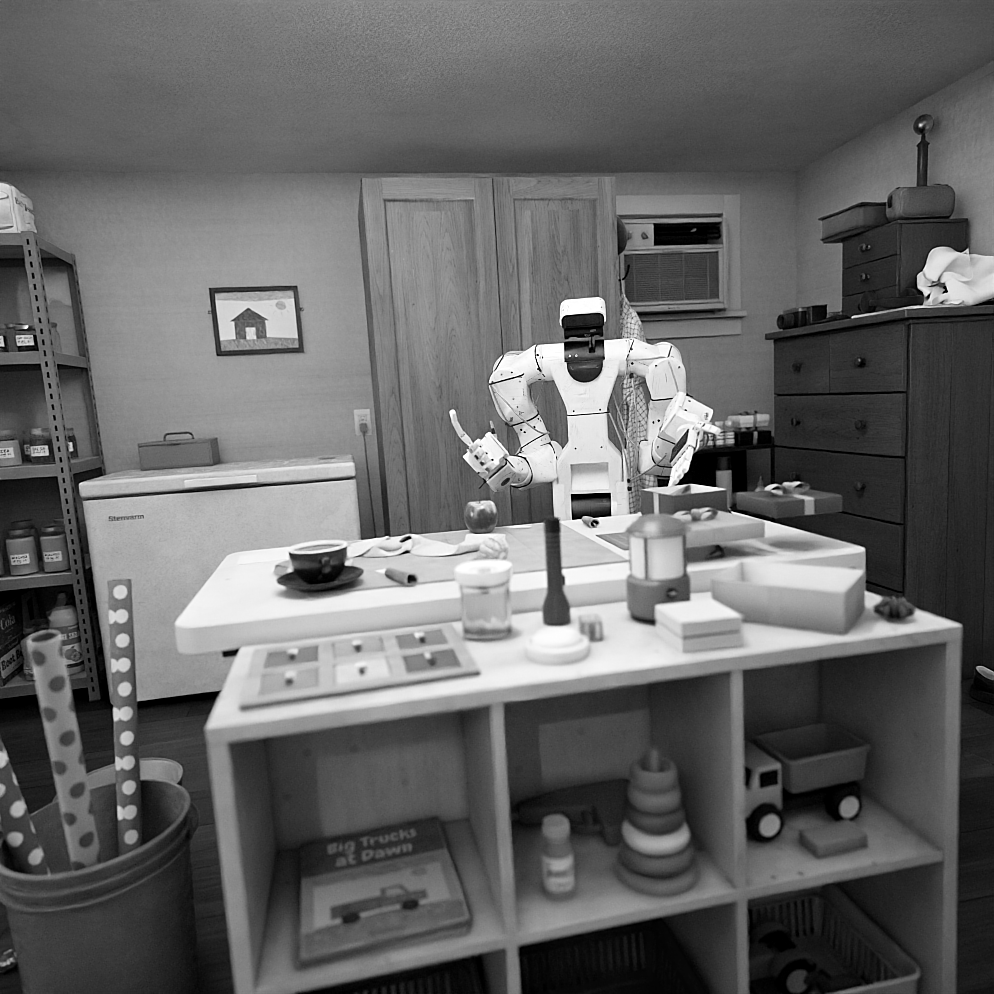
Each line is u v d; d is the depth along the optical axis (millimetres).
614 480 2168
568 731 1295
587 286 2911
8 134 2634
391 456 2840
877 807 1239
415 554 1558
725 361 3692
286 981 942
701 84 2569
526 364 2112
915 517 2475
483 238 2807
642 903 1041
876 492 2574
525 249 2846
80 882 1184
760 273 3671
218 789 890
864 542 2656
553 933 1007
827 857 1118
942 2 2147
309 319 3274
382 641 1123
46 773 2321
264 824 1114
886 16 2200
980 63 2574
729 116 2876
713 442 3589
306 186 3205
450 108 2625
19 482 3126
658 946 1385
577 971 1357
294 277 3240
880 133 3083
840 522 2776
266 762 1186
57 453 2744
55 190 3020
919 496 2468
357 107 2569
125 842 1410
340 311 3296
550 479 2163
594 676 969
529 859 1153
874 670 1232
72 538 2790
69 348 3101
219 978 1440
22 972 1237
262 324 3231
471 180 2772
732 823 1050
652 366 2059
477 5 1984
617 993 1314
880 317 2456
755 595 1122
